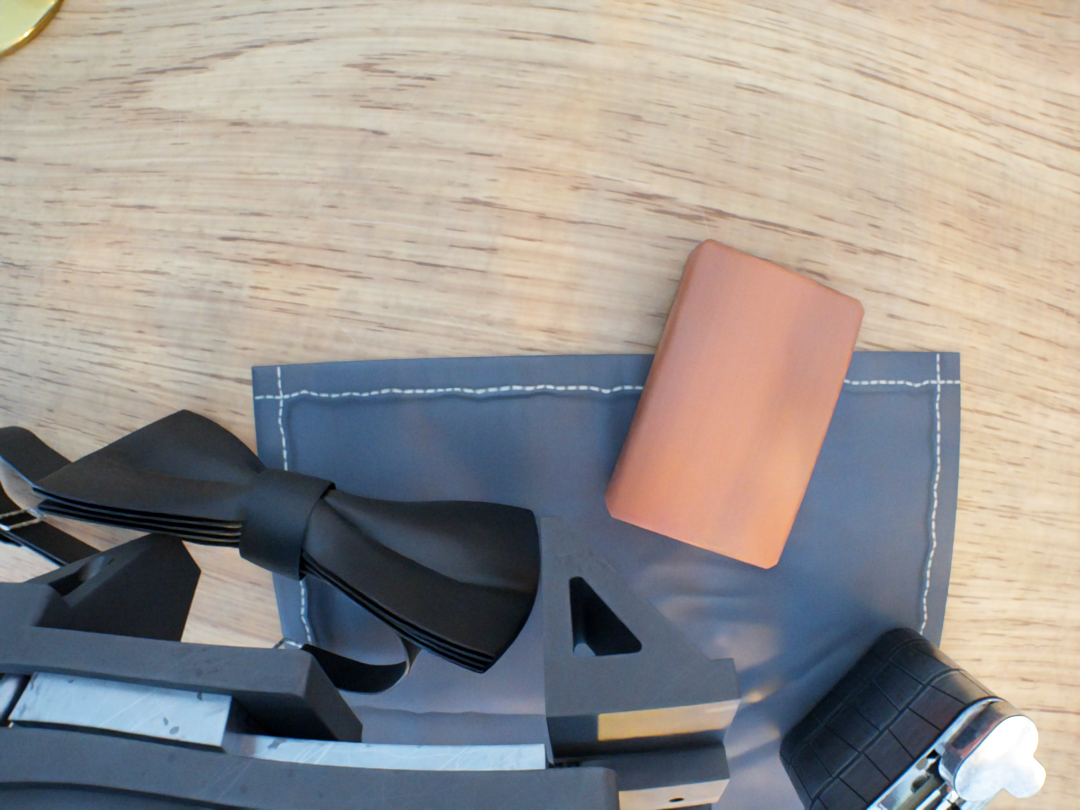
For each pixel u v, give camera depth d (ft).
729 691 0.326
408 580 0.425
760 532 0.498
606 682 0.339
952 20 0.523
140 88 0.567
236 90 0.562
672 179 0.549
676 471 0.499
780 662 0.564
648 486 0.501
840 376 0.489
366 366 0.568
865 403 0.549
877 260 0.543
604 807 0.215
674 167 0.548
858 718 0.493
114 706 0.253
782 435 0.494
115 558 0.392
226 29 0.559
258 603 0.588
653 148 0.548
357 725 0.319
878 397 0.548
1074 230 0.528
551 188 0.554
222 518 0.442
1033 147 0.526
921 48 0.527
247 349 0.575
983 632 0.556
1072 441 0.540
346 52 0.556
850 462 0.552
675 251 0.552
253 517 0.451
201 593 0.591
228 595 0.589
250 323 0.574
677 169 0.548
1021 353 0.539
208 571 0.589
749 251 0.549
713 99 0.543
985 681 0.558
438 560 0.476
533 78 0.550
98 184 0.575
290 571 0.452
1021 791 0.351
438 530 0.494
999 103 0.525
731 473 0.497
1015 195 0.530
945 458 0.547
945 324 0.543
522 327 0.562
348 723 0.306
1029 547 0.549
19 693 0.268
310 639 0.585
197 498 0.442
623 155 0.550
